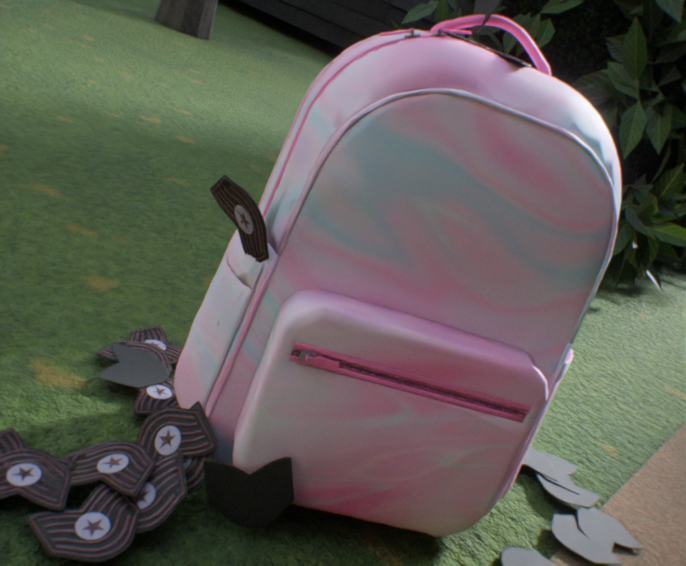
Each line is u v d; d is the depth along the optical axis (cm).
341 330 57.4
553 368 66.2
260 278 59.9
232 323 61.6
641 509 92.8
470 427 62.7
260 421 59.8
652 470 104.5
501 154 56.8
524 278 61.6
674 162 211.9
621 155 192.9
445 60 55.9
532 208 58.9
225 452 65.6
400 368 59.5
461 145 56.1
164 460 61.6
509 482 72.3
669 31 183.5
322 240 58.2
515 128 56.3
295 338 57.2
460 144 56.1
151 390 75.7
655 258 202.2
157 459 62.9
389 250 59.1
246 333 61.1
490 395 61.7
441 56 56.1
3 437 61.3
